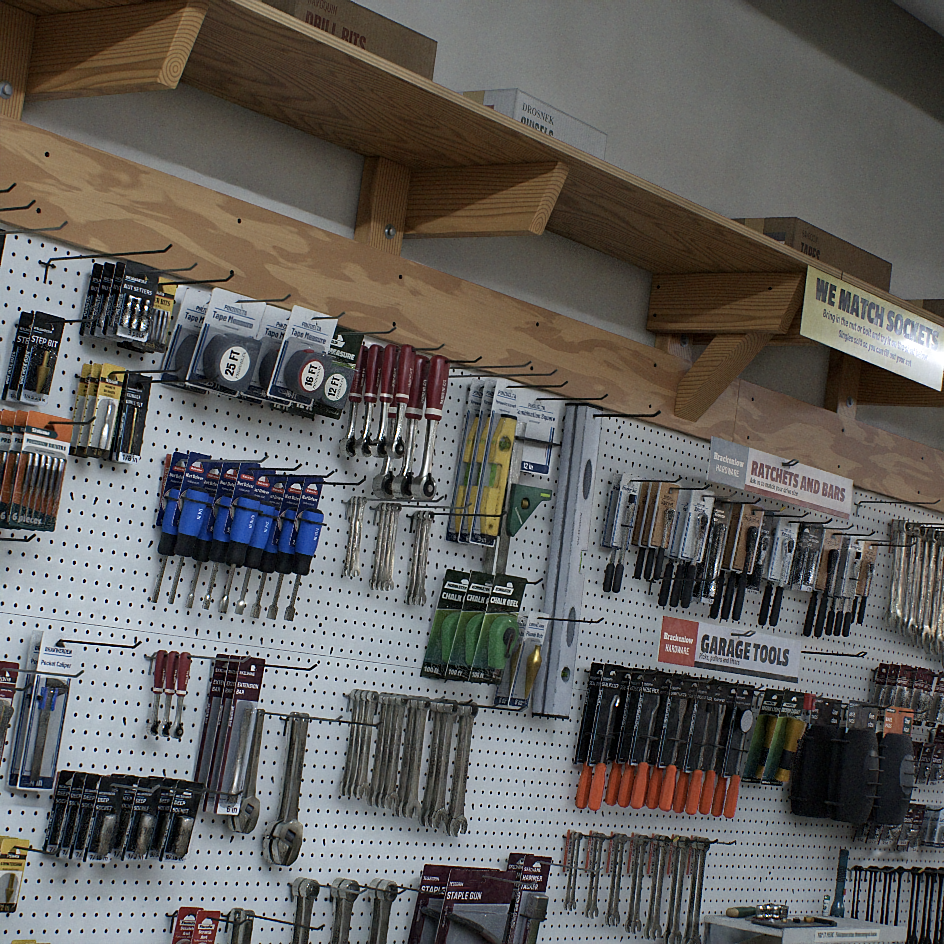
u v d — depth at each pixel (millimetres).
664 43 4639
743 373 4941
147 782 3384
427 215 3926
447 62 4087
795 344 4572
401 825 4004
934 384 4795
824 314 4410
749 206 4930
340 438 3829
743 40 4880
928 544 5515
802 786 5018
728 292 4517
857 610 5297
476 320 4076
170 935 3563
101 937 3446
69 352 3343
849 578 5131
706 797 4686
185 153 3580
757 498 4916
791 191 5069
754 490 4637
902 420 5539
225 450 3611
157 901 3537
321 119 3690
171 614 3533
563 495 4289
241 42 3284
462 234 3888
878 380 5248
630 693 4461
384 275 3869
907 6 4694
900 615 5369
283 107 3643
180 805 3436
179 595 3552
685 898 4759
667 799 4508
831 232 5220
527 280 4306
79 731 3392
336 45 3253
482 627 3949
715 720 4719
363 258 3824
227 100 3645
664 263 4522
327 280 3755
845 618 5123
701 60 4752
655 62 4616
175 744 3553
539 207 3776
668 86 4658
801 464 4784
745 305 4487
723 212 4847
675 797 4614
